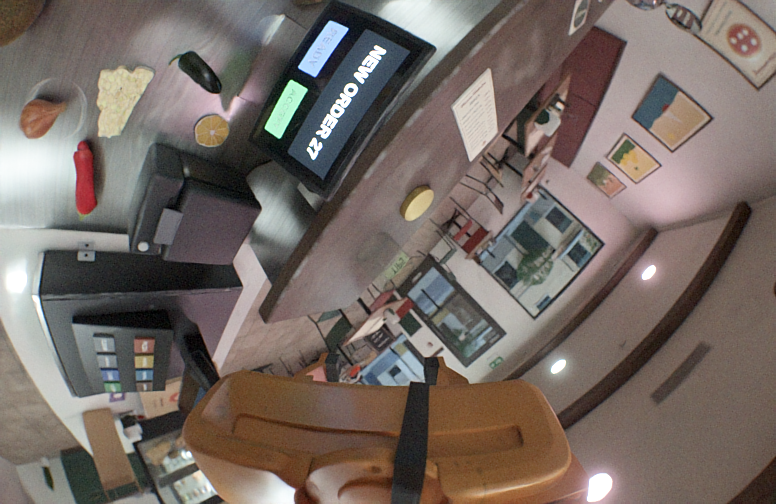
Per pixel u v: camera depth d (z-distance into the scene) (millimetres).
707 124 937
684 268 1621
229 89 294
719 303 933
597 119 2261
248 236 549
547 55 400
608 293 3076
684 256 1723
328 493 78
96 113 164
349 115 286
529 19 281
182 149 304
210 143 332
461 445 94
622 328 2113
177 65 212
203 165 323
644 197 2537
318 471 75
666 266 1993
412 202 476
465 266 4829
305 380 136
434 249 5130
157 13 142
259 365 3447
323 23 248
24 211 124
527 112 2818
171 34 175
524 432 95
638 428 976
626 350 1769
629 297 2427
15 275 131
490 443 93
